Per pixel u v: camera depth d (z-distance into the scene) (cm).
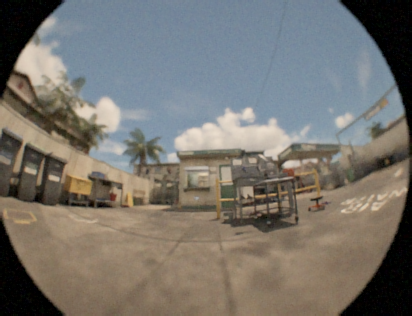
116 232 99.2
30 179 53.7
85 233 66.9
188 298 27.3
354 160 295.1
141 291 26.7
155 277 40.4
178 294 29.5
